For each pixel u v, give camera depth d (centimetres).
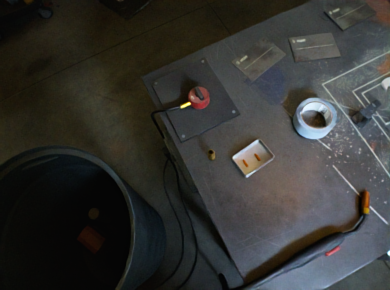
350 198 72.5
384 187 72.5
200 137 82.4
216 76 88.1
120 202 164.8
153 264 127.9
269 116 82.6
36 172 105.6
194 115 84.2
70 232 147.5
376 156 75.4
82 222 155.7
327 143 78.2
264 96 85.0
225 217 73.9
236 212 74.1
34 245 119.5
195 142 82.0
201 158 80.1
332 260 67.8
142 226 94.5
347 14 92.0
